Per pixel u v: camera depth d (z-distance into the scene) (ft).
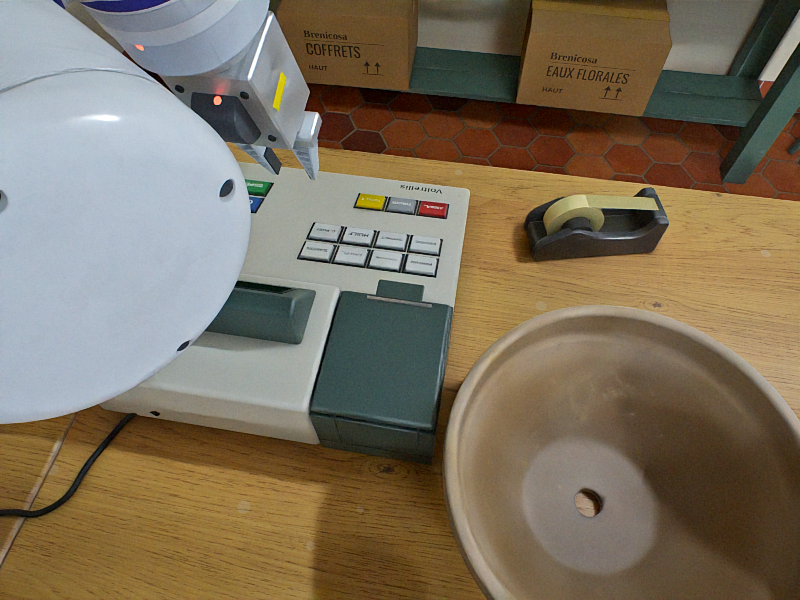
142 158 0.417
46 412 0.499
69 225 0.405
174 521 1.715
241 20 1.016
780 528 1.407
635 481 1.737
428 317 1.703
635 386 1.727
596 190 2.424
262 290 1.595
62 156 0.374
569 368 1.731
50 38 0.429
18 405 0.469
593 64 5.759
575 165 6.706
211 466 1.804
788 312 2.091
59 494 1.761
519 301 2.127
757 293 2.137
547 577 1.534
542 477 1.747
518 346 1.614
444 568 1.640
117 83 0.413
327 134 7.028
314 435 1.738
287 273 1.879
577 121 7.119
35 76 0.381
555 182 2.451
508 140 6.945
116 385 0.545
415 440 1.608
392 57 6.106
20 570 1.646
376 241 2.009
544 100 6.219
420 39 7.190
